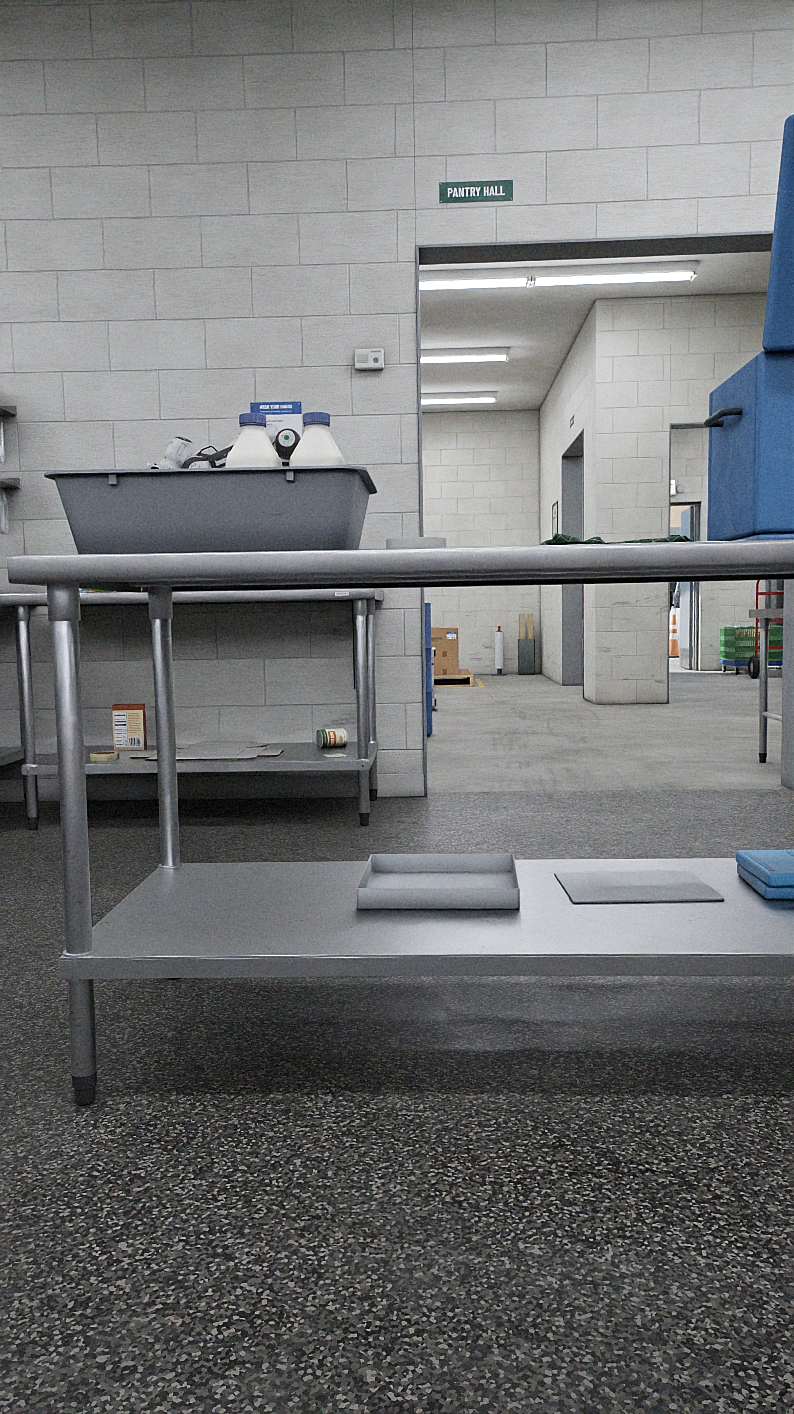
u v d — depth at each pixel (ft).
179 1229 4.544
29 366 14.712
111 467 14.796
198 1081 5.959
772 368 5.860
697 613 44.068
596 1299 4.042
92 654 15.045
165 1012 7.003
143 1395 3.606
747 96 14.061
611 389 28.469
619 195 14.226
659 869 7.238
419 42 14.146
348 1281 4.170
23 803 15.117
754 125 14.089
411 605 14.817
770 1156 5.059
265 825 13.164
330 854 11.498
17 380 14.735
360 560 5.222
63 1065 6.219
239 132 14.331
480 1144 5.198
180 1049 6.402
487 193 14.276
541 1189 4.793
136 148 14.399
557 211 14.272
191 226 14.463
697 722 24.148
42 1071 6.146
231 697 15.029
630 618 29.001
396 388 14.556
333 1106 5.622
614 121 14.145
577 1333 3.858
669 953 5.479
